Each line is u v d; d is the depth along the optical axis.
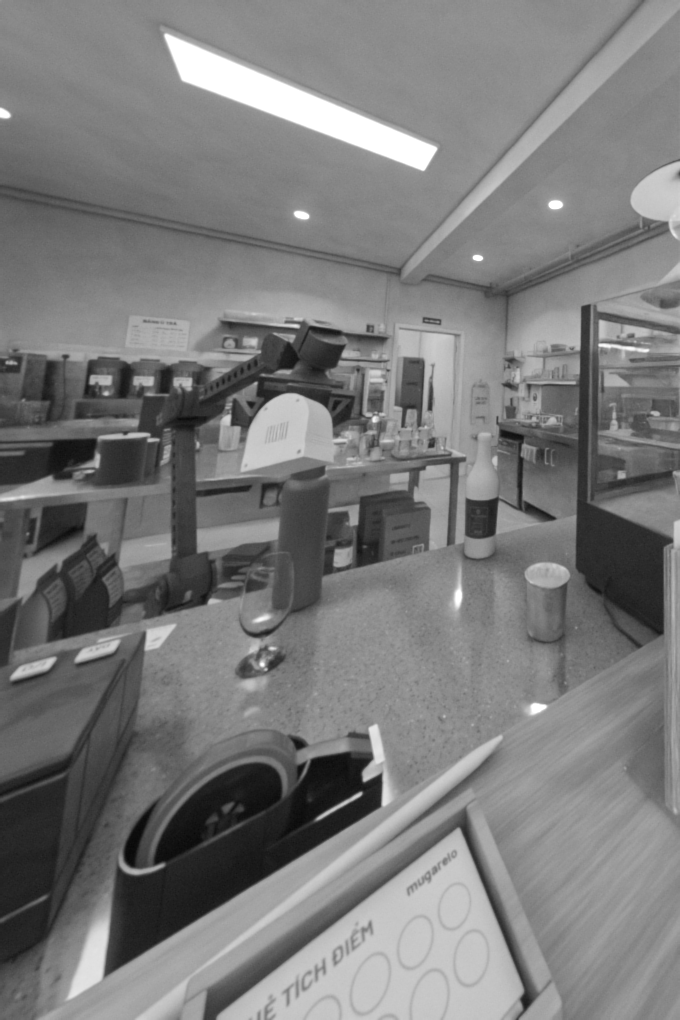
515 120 1.934
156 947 0.137
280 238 3.656
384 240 3.627
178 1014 0.121
